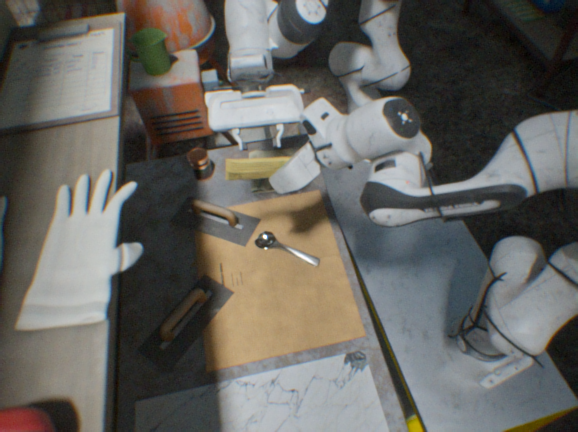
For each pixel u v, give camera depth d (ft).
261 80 2.949
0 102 2.553
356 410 3.126
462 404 3.477
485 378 3.558
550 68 8.895
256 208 4.257
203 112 5.949
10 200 2.112
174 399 3.212
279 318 3.558
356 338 3.443
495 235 7.359
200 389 3.250
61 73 2.709
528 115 9.140
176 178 4.552
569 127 1.942
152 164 4.687
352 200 4.771
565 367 6.014
